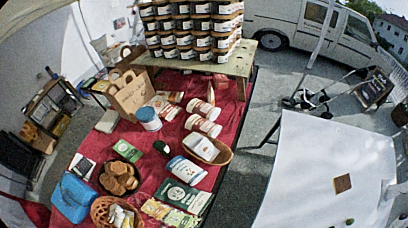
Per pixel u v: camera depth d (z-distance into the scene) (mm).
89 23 1619
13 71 733
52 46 1225
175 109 865
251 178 1354
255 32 2665
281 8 1956
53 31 1078
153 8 503
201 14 515
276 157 779
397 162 1096
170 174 666
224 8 453
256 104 1975
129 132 819
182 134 812
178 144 773
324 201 560
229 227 1010
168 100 927
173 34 652
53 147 1464
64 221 368
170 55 752
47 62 1280
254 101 2009
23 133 1029
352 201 505
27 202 532
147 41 683
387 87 1291
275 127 1149
